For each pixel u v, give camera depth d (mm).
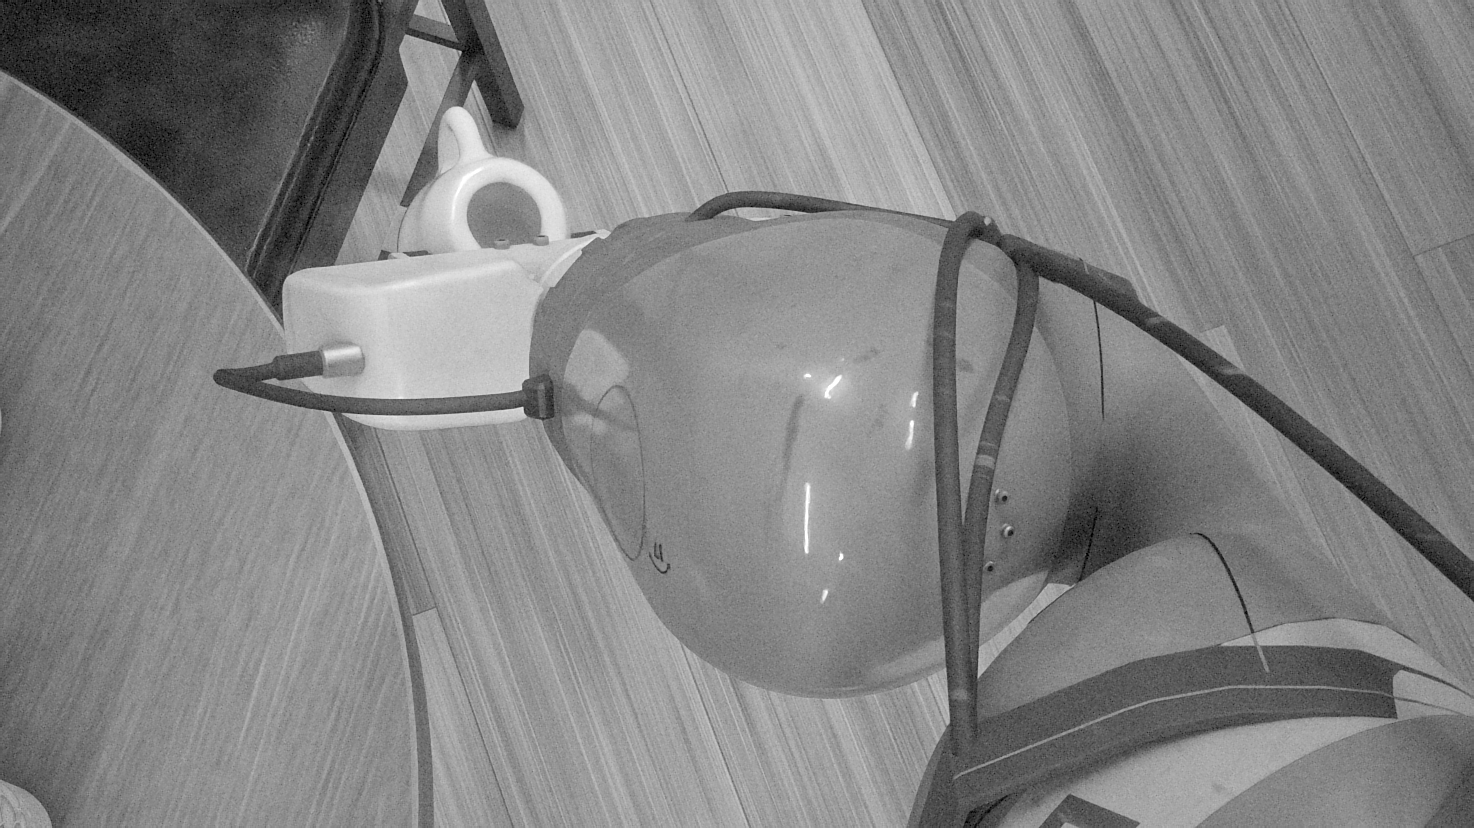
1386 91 1852
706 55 1859
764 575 512
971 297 541
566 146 1835
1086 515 578
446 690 1704
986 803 422
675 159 1832
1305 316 1794
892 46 1862
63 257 1023
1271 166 1832
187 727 961
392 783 954
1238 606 426
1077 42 1864
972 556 468
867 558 506
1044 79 1854
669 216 649
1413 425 1768
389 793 953
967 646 430
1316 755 392
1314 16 1872
